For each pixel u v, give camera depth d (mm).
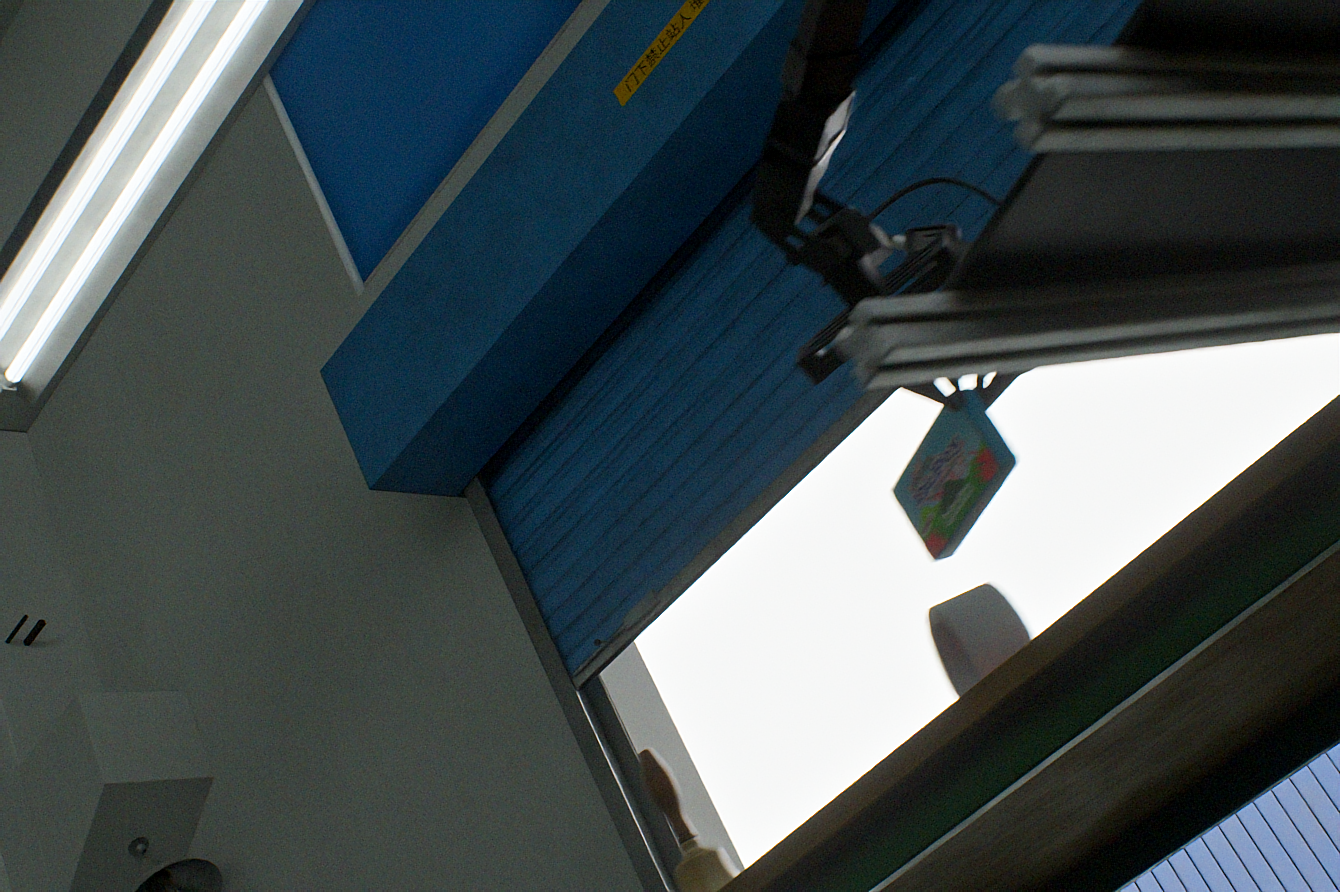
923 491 1430
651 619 5350
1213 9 701
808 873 1300
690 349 5384
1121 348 851
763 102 4990
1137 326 838
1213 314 866
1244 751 1613
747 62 4817
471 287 5482
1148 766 1501
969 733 1191
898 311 770
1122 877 1685
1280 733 1590
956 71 4786
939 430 1388
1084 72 676
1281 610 1276
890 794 1230
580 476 5677
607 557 5522
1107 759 1418
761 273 5211
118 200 3000
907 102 4911
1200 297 881
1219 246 874
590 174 5148
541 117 5324
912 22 4944
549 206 5261
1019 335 794
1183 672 1300
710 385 5306
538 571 5748
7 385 3239
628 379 5581
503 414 5730
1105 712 1145
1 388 3238
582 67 5216
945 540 1418
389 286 5777
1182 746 1495
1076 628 1131
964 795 1213
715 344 5315
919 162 4832
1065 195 770
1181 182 805
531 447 5895
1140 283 859
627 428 5550
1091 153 750
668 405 5407
